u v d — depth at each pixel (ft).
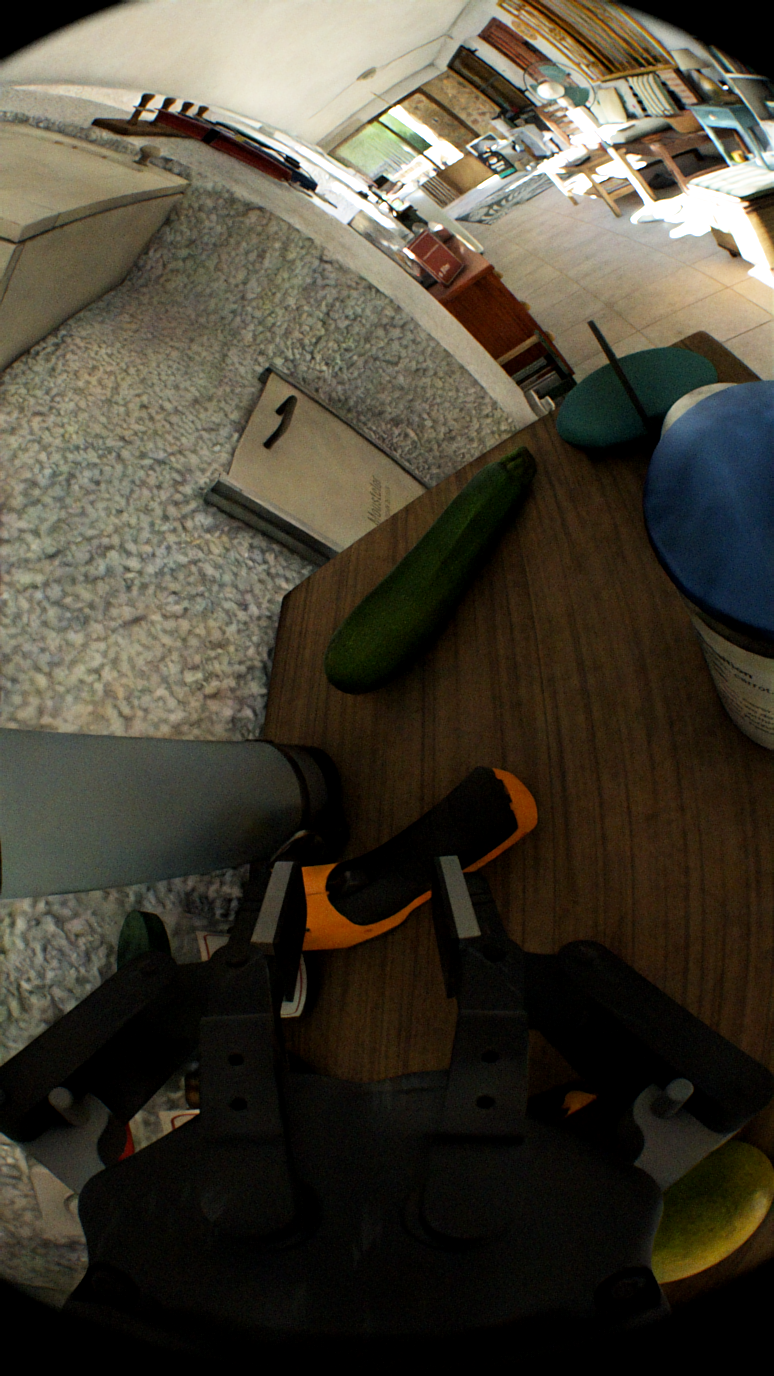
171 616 1.378
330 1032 0.792
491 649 0.891
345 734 1.129
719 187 1.816
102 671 1.157
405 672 1.051
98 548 1.248
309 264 1.709
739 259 2.866
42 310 1.005
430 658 1.008
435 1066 0.602
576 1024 0.240
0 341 0.874
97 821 0.557
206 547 1.560
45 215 0.545
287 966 0.308
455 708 0.906
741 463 0.245
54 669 1.050
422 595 0.922
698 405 0.295
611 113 3.421
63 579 1.139
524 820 0.602
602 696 0.682
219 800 0.753
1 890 0.438
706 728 0.534
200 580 1.497
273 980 0.280
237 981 0.249
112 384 1.435
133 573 1.319
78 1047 0.168
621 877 0.550
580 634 0.751
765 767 0.448
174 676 1.319
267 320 1.999
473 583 0.991
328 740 1.171
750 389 0.252
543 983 0.249
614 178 4.604
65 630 1.105
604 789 0.625
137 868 0.619
